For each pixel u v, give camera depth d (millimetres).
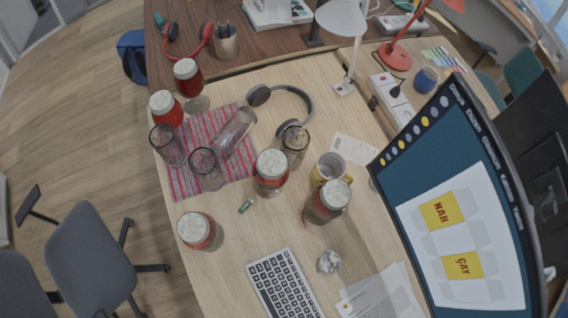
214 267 605
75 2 1834
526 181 471
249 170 712
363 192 715
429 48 990
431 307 417
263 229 655
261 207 678
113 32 1904
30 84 1634
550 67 1601
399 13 1080
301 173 725
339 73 885
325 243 652
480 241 273
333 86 841
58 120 1501
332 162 703
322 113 809
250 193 691
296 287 588
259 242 641
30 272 573
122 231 1166
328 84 859
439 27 2313
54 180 1316
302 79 858
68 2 1763
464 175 287
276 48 884
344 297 594
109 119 1537
